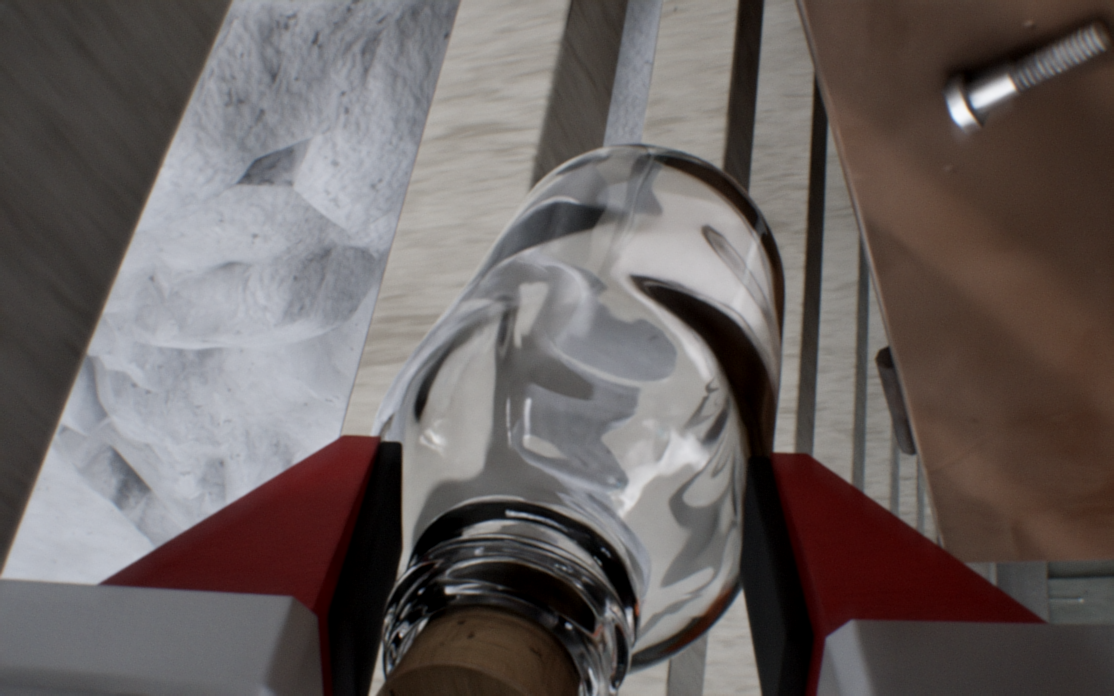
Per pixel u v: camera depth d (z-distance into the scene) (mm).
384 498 107
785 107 604
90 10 145
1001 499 480
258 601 82
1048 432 436
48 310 137
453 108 292
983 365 409
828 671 82
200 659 76
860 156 338
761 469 114
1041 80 294
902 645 80
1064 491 468
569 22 297
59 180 139
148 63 155
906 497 883
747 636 466
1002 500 481
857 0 295
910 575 94
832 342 673
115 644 77
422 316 259
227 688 74
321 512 101
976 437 446
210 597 82
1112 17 285
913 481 888
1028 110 314
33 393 134
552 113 282
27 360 133
